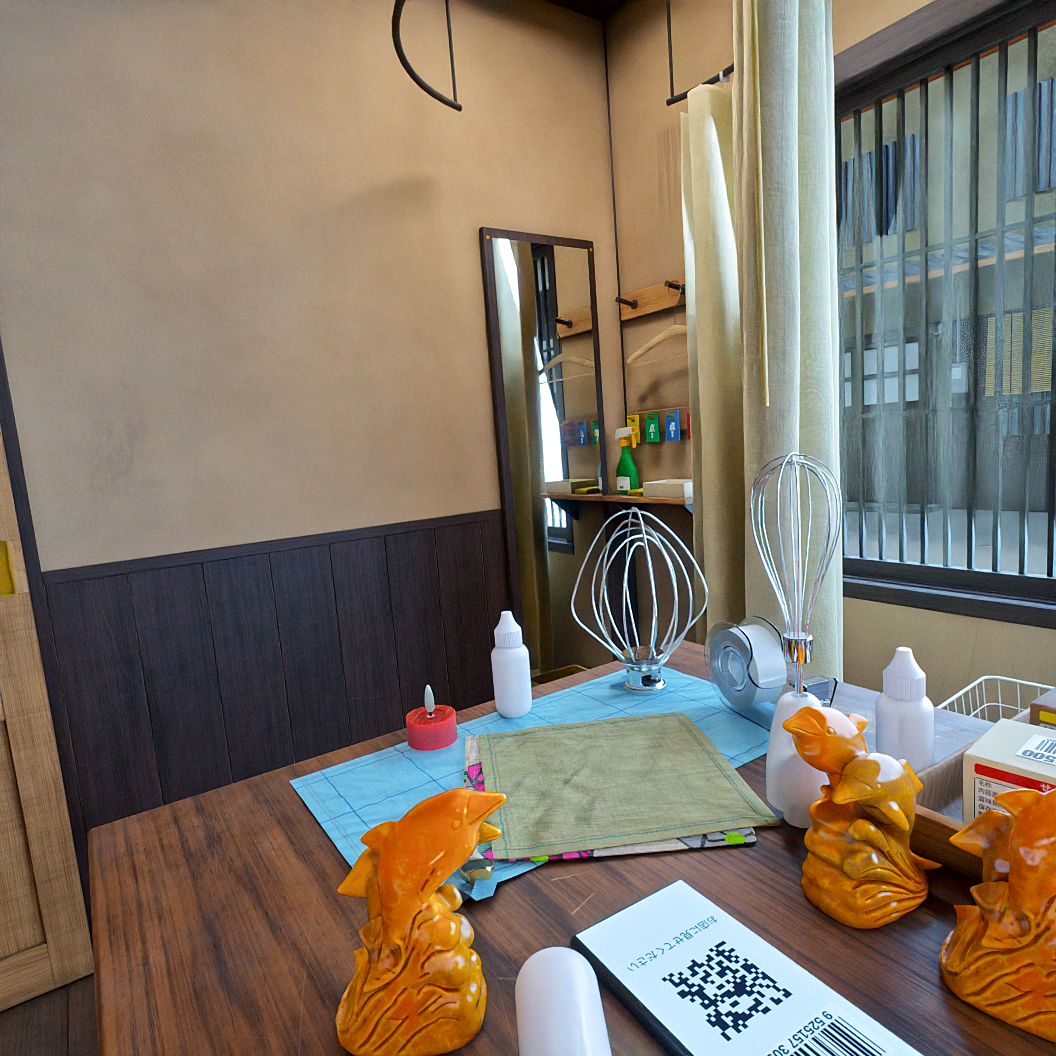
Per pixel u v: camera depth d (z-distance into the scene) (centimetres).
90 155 145.9
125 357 151.9
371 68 178.7
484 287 200.7
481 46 196.2
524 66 204.7
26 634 141.9
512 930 33.5
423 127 187.9
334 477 180.2
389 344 186.4
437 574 198.9
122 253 150.3
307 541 176.8
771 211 119.4
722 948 30.2
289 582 175.0
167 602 159.4
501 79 200.6
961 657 155.5
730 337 178.9
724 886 35.5
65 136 143.2
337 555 181.6
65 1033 137.6
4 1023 141.3
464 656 205.8
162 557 158.2
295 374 172.9
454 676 204.3
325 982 31.1
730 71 168.6
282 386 171.3
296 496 175.0
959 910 30.7
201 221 158.6
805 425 135.0
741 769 47.5
